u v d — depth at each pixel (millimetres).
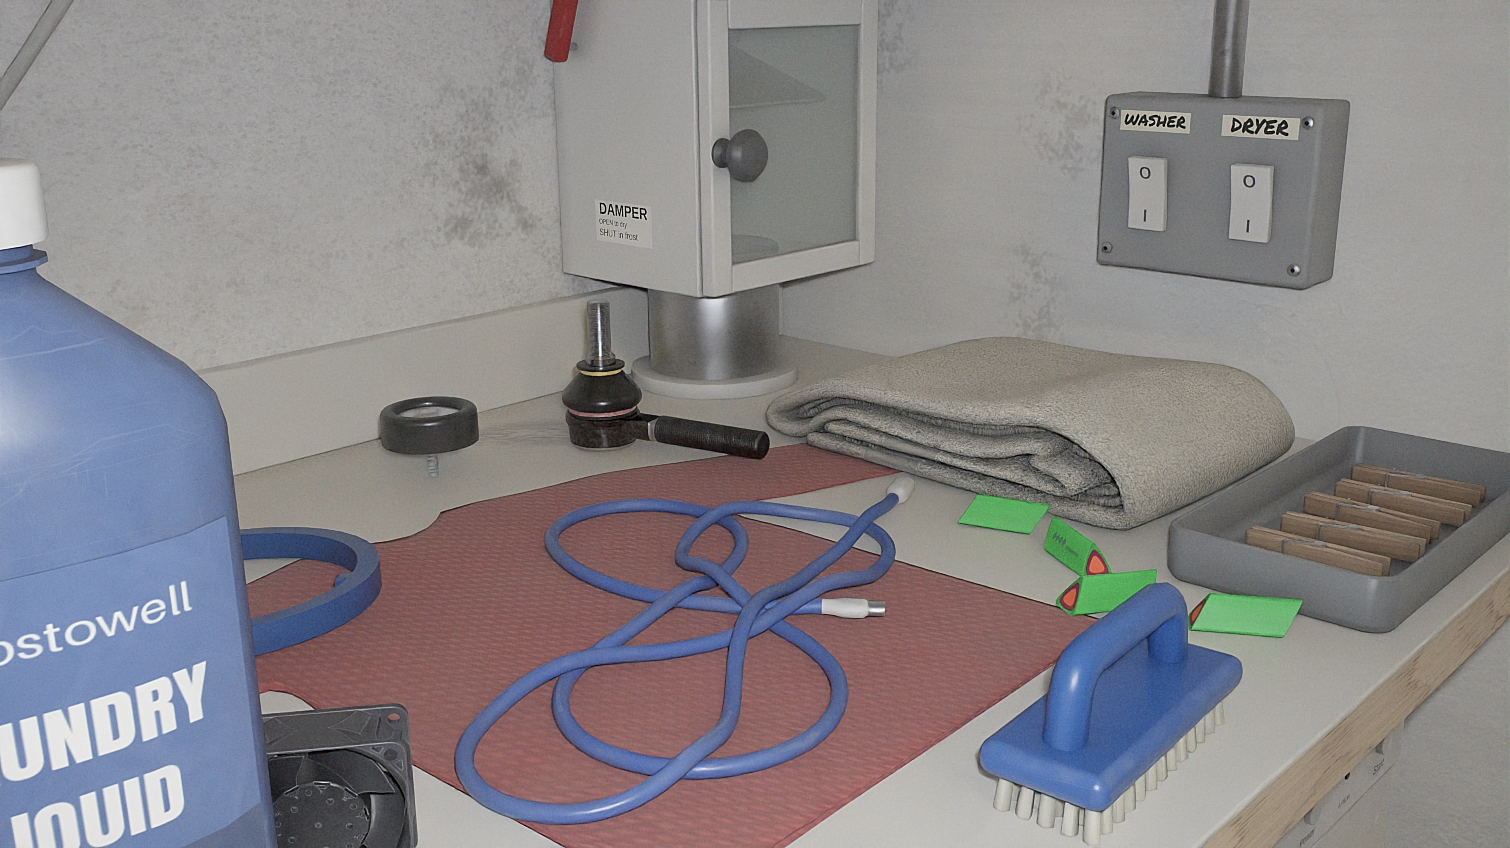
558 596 725
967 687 623
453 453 962
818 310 1253
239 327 920
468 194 1029
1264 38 936
